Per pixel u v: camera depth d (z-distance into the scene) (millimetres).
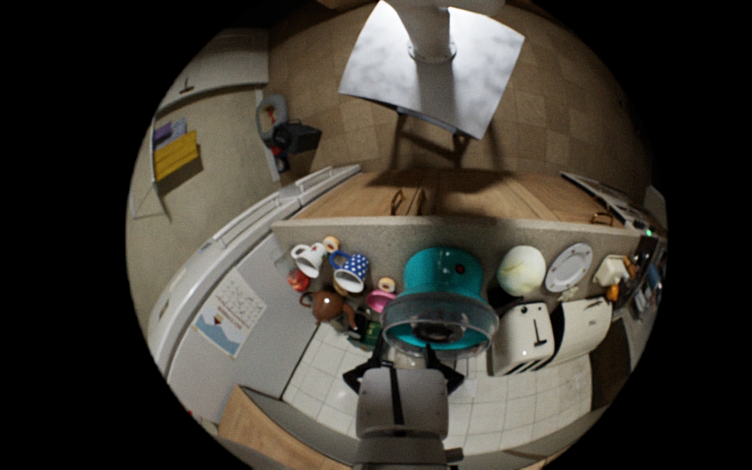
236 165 948
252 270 444
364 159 1198
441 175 829
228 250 355
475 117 321
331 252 458
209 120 498
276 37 453
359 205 595
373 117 995
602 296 286
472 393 412
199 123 407
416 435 71
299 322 646
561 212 376
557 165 789
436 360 194
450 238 358
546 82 460
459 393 427
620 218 246
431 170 923
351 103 953
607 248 217
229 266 354
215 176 759
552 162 796
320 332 768
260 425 130
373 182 851
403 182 792
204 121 450
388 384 140
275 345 485
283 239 523
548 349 257
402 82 310
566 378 275
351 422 372
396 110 778
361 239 423
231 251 364
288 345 553
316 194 776
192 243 600
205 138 539
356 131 1079
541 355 258
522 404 299
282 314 558
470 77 259
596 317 256
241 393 202
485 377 473
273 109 985
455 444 246
